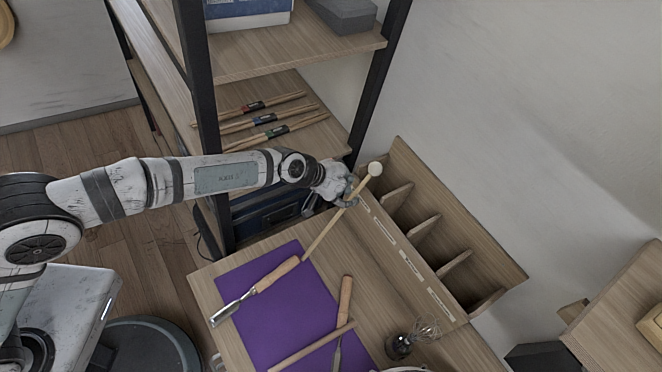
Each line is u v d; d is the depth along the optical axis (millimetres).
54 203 421
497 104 657
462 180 802
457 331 946
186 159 537
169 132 1511
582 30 502
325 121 1136
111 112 2296
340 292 927
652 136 480
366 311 930
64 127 2154
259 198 1115
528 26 561
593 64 506
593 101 524
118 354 1293
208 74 580
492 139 695
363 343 879
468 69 682
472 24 640
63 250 441
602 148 537
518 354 747
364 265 1009
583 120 545
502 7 584
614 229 566
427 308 876
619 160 524
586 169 568
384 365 858
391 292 976
